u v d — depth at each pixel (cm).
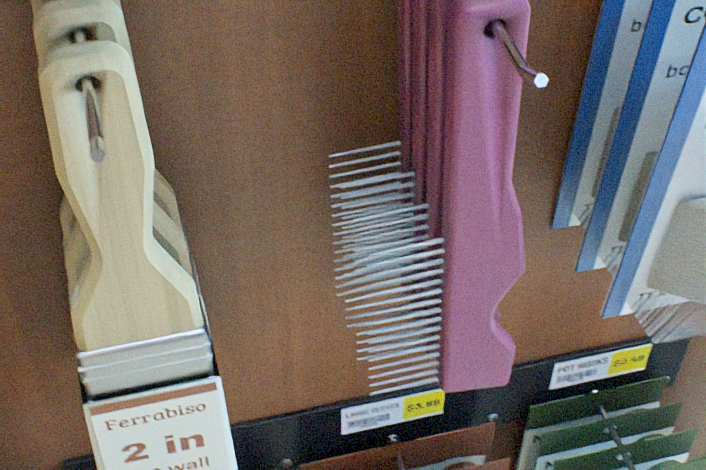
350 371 63.2
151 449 47.6
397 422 67.5
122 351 43.4
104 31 36.7
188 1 43.0
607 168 50.0
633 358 68.9
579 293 63.3
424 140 44.8
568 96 51.8
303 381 62.8
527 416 70.9
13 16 41.5
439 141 42.3
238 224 52.4
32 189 47.8
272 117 48.2
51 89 34.6
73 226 45.7
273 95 47.3
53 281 52.1
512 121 39.7
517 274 45.5
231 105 47.2
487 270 44.9
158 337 43.6
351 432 67.0
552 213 57.6
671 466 65.6
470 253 44.0
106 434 46.1
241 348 59.2
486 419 69.9
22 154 46.3
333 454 68.4
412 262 50.3
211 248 53.1
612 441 70.1
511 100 39.0
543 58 49.7
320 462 65.7
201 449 48.5
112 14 36.6
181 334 43.7
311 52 46.2
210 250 53.2
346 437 67.4
